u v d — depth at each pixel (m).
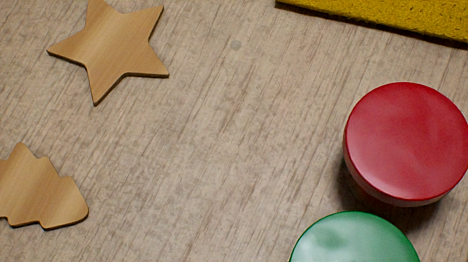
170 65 0.479
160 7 0.489
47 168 0.449
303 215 0.444
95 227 0.441
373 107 0.411
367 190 0.404
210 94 0.472
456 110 0.411
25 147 0.453
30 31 0.488
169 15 0.493
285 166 0.455
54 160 0.456
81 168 0.454
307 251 0.382
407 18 0.481
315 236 0.385
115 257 0.434
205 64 0.480
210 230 0.440
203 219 0.443
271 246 0.437
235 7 0.495
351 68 0.479
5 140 0.460
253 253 0.435
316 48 0.484
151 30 0.483
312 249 0.382
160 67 0.473
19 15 0.492
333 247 0.383
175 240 0.438
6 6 0.495
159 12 0.488
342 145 0.415
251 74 0.477
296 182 0.451
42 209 0.439
